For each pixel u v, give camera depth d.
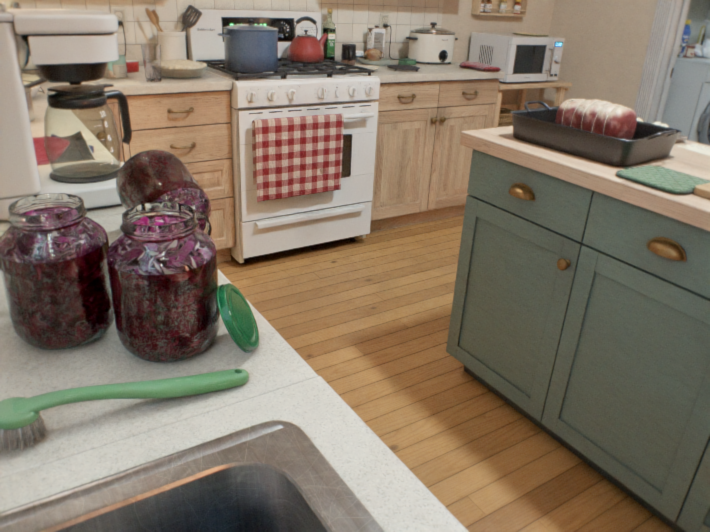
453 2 3.839
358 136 3.005
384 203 3.376
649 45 3.760
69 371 0.640
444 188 3.582
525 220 1.757
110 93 1.136
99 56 0.990
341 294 2.780
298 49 3.077
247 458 0.534
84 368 0.647
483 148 1.803
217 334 0.724
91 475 0.508
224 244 2.915
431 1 3.737
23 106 0.958
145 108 2.467
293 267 3.020
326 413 0.600
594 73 4.158
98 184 1.086
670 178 1.443
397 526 0.476
